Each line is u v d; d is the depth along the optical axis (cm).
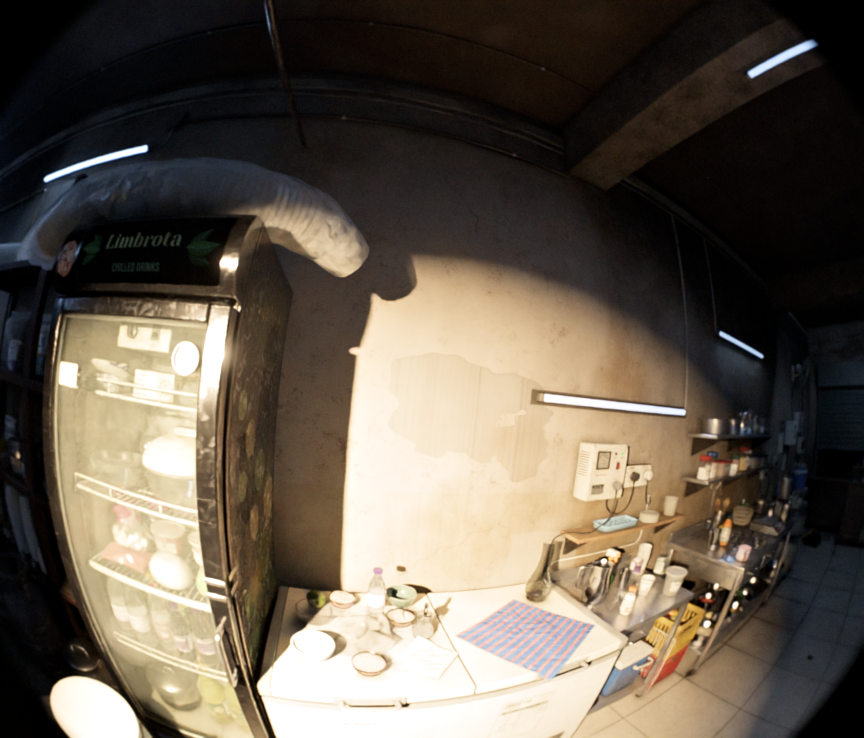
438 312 141.6
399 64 128.4
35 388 59.2
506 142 155.5
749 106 73.7
